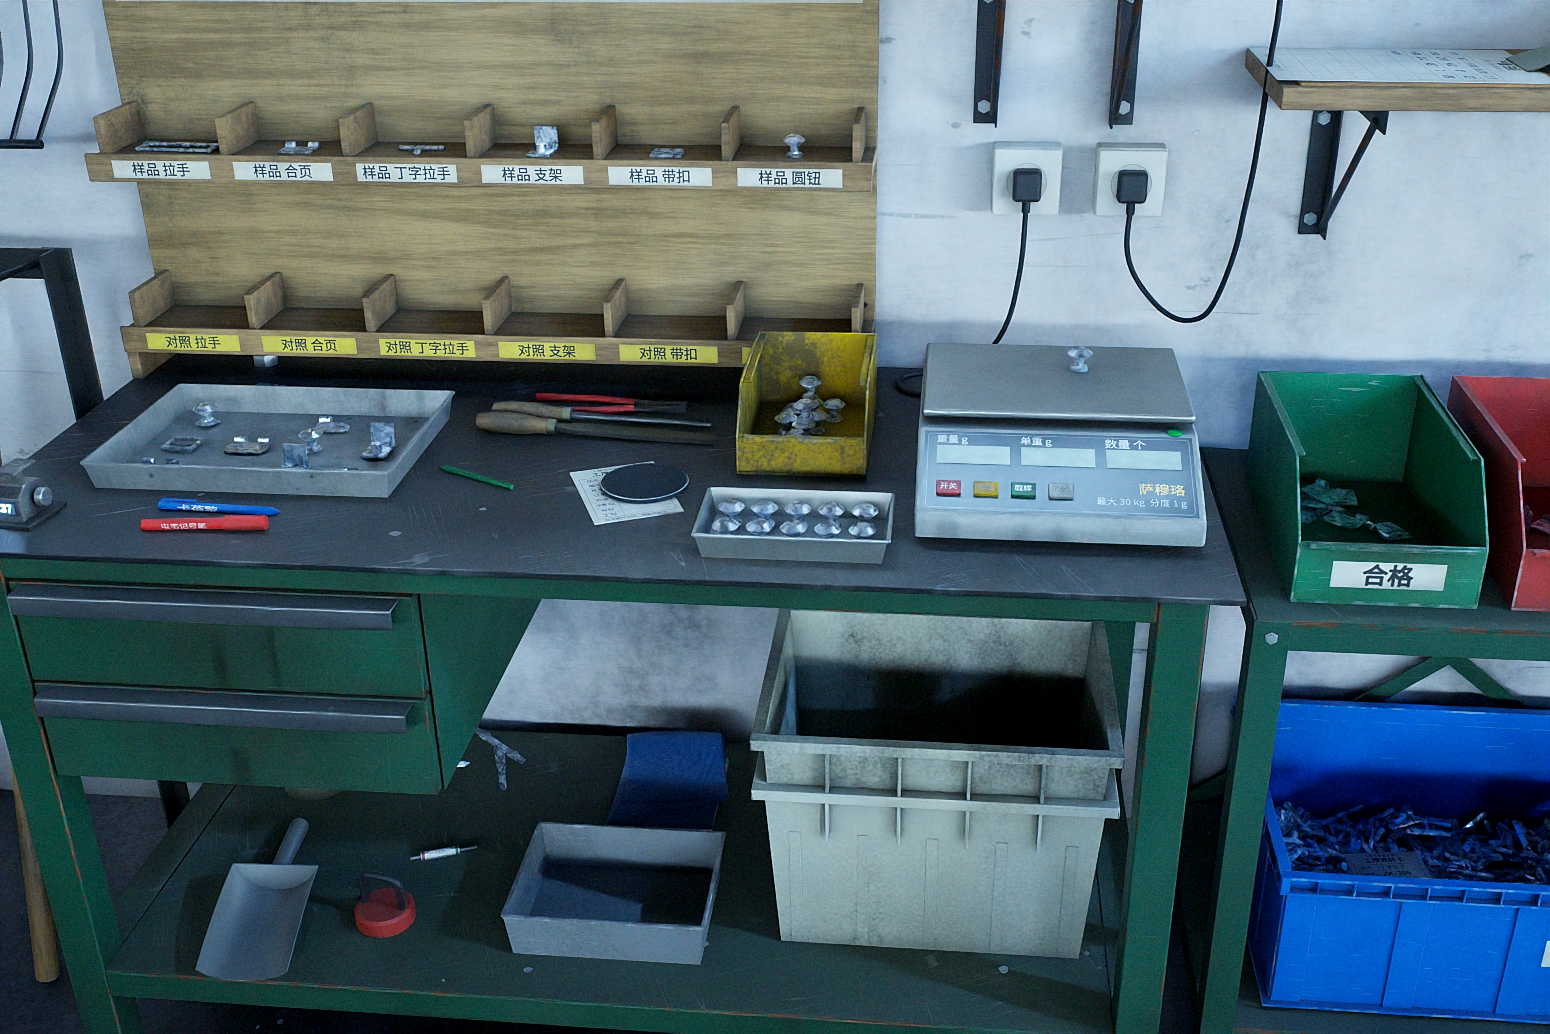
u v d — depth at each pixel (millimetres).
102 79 2121
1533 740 2242
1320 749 2284
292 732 1790
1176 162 2022
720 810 2263
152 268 2233
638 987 1941
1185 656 1629
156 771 1835
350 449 1924
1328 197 1998
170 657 1762
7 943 2327
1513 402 1971
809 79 1995
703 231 2095
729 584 1614
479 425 1960
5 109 2153
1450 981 1966
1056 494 1660
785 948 2001
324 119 2082
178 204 2155
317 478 1795
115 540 1711
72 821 1896
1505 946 1934
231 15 2035
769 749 1853
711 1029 1919
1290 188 2021
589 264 2131
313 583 1700
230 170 2005
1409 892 1914
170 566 1710
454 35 2017
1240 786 1820
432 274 2161
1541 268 2032
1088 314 2121
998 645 2117
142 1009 2200
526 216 2111
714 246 2102
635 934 1960
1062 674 2123
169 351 2124
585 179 1962
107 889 1982
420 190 2111
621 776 2318
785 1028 1906
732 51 1990
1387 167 1997
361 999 1957
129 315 2268
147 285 2138
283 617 1690
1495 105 1705
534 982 1951
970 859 1916
